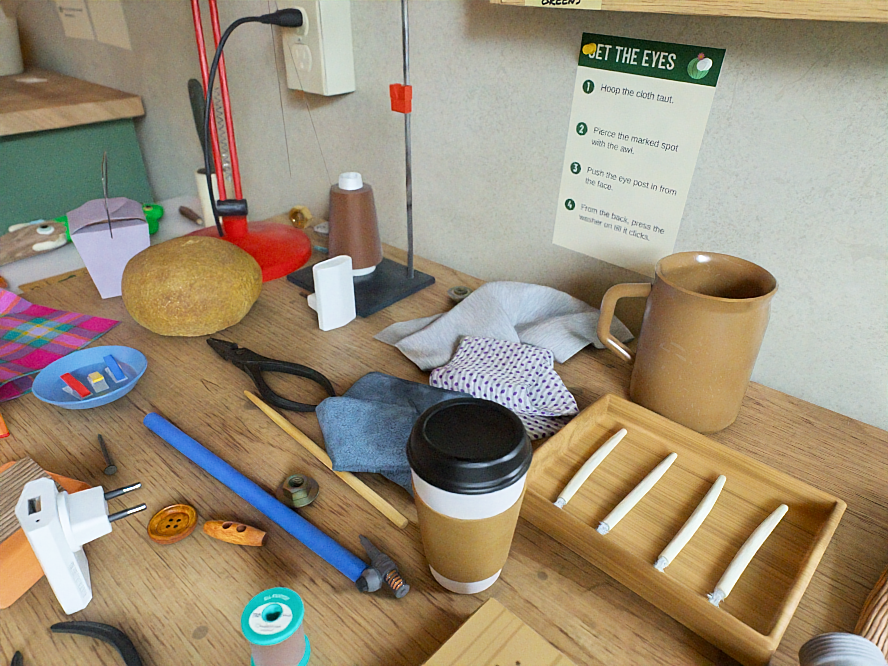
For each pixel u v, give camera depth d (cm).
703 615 32.8
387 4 68.3
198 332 58.7
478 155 68.0
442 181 73.0
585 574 36.9
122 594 35.6
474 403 33.9
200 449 44.3
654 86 52.8
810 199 48.5
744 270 47.1
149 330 60.4
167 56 102.4
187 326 57.7
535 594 35.7
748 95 48.5
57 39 127.4
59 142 106.3
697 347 43.8
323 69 72.3
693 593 33.2
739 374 45.0
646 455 45.1
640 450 45.5
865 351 50.2
